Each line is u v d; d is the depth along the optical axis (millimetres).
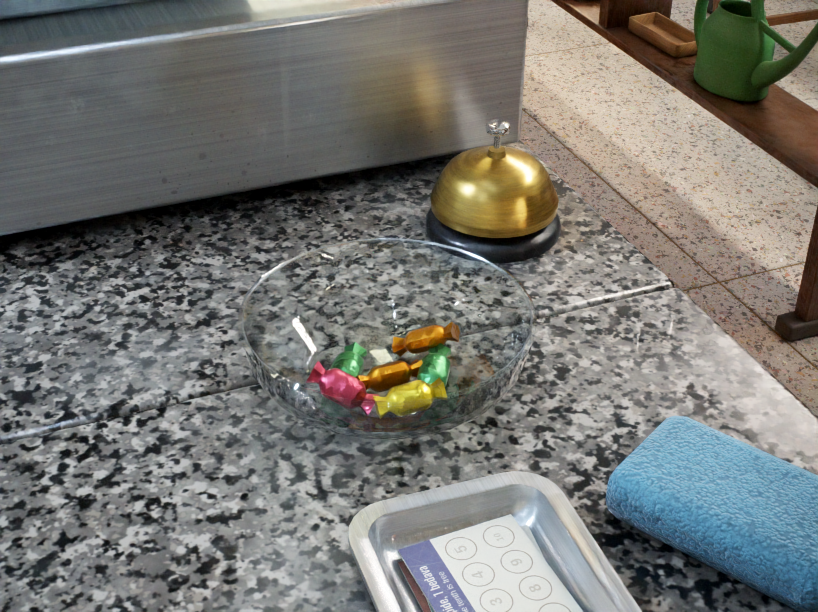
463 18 796
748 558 523
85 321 702
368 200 821
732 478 553
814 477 555
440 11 787
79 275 742
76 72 718
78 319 703
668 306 718
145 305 716
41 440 615
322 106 791
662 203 2777
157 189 777
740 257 2586
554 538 546
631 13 2790
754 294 2469
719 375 663
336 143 809
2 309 711
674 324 703
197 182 785
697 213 2740
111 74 727
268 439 617
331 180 844
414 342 652
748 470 557
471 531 552
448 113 830
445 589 523
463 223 751
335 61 778
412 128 825
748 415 635
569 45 3547
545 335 693
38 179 743
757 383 658
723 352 681
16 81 707
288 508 576
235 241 776
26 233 783
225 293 727
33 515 571
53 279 738
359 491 586
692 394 649
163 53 732
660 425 588
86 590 533
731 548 527
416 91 811
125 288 731
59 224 765
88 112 733
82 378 658
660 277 744
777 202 2784
